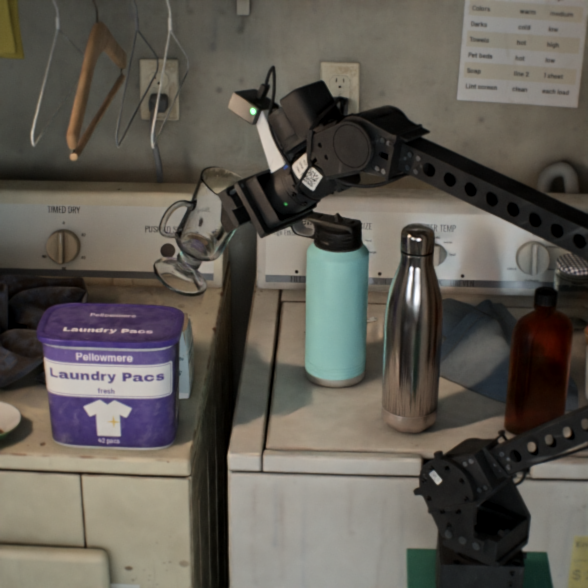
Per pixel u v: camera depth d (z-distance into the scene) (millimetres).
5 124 2662
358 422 2111
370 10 2551
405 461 2022
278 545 2086
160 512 2048
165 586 2099
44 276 2544
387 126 1588
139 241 2527
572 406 2153
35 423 2097
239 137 2656
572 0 2527
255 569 2105
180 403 2159
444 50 2575
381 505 2052
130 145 2670
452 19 2551
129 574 2093
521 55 2571
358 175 1692
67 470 2027
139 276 2537
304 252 2520
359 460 2024
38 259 2539
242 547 2090
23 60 2611
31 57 2609
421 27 2560
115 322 2016
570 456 2035
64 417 2017
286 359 2290
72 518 2058
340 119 1656
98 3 2564
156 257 2531
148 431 2020
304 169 1674
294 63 2596
